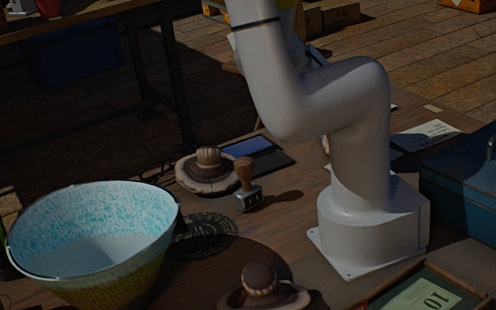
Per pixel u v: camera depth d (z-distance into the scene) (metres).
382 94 0.726
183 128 2.768
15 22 2.315
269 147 1.134
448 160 0.870
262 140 1.163
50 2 2.254
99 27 3.865
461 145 0.903
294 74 0.673
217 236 0.927
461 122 1.156
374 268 0.809
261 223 0.946
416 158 1.059
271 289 0.732
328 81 0.698
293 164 1.096
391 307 0.733
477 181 0.812
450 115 1.188
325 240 0.833
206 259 0.883
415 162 1.047
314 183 1.030
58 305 0.829
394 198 0.824
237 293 0.768
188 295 0.817
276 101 0.674
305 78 0.697
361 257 0.805
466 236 0.850
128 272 0.672
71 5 2.436
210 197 1.032
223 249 0.897
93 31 3.853
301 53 0.928
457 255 0.816
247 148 1.142
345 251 0.810
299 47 0.926
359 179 0.771
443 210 0.868
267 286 0.728
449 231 0.865
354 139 0.747
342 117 0.707
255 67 0.674
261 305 0.724
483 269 0.784
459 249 0.827
